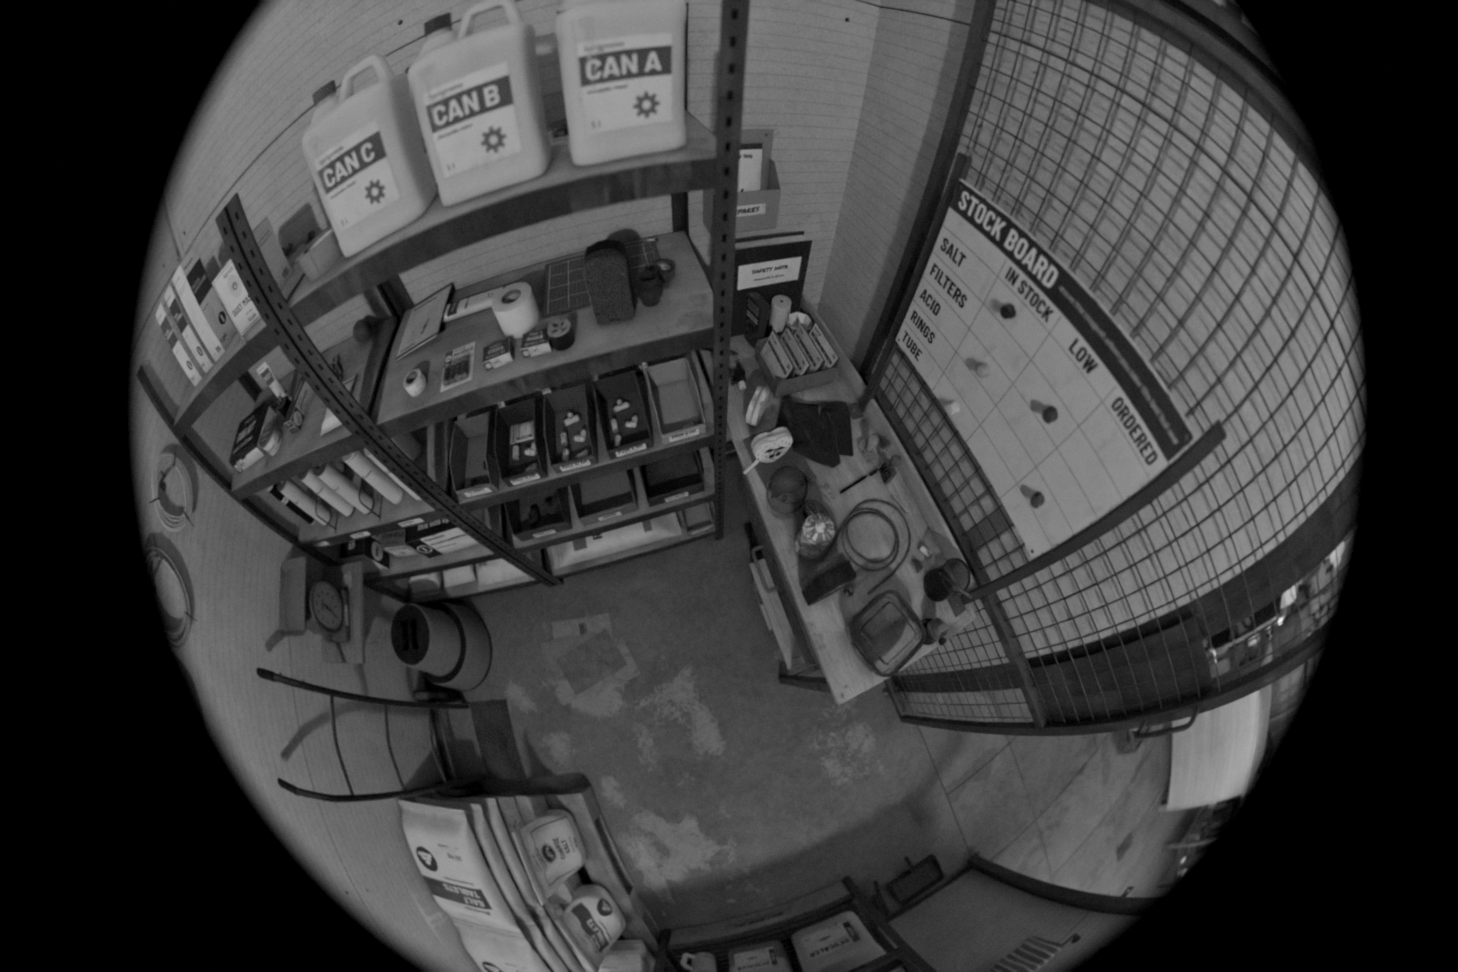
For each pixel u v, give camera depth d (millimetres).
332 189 262
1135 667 354
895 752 1217
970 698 1339
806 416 1082
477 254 778
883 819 1019
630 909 622
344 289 351
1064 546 499
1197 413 286
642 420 1068
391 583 1181
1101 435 405
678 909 713
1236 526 202
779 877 856
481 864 467
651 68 391
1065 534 486
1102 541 487
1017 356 542
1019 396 555
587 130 424
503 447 936
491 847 581
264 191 259
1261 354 153
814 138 888
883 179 874
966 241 582
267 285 235
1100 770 895
